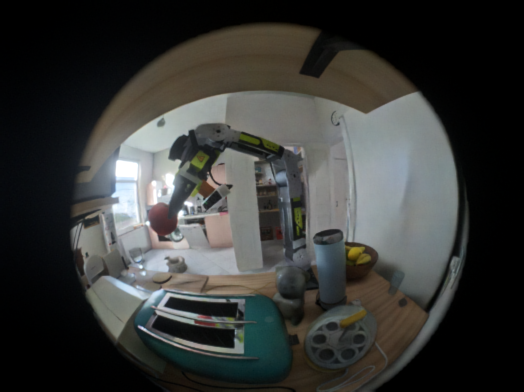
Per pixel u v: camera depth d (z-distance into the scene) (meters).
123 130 0.055
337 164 2.787
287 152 0.350
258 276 0.555
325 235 0.285
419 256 0.215
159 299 0.153
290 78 0.075
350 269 0.376
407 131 0.171
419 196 0.215
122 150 1.340
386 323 0.170
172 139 2.595
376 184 0.445
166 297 0.164
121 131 0.053
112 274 0.246
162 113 0.083
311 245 2.238
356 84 0.057
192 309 0.181
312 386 0.078
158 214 0.156
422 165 0.166
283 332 0.132
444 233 0.099
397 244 0.342
